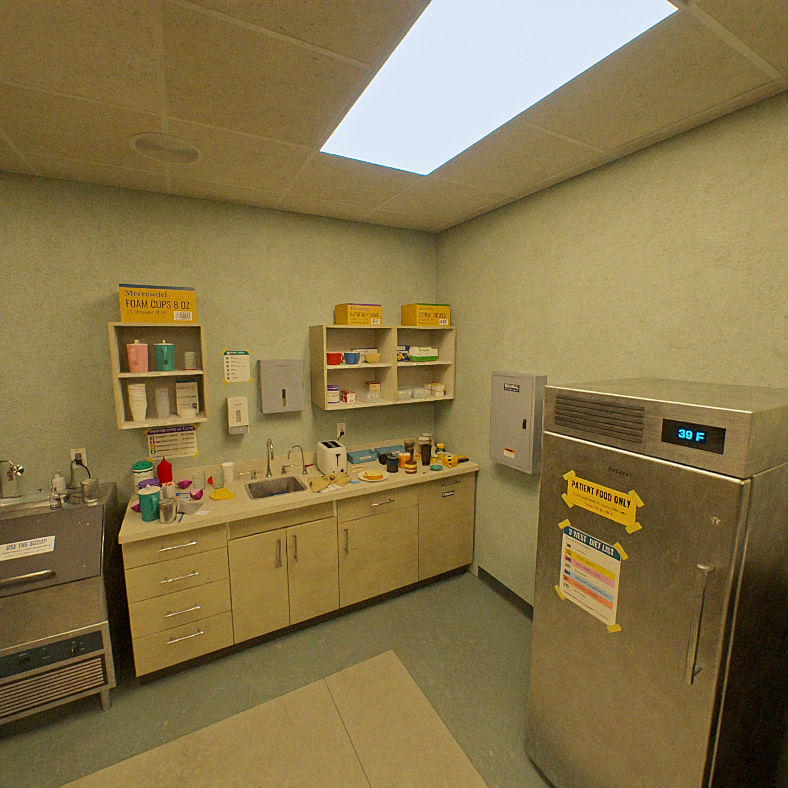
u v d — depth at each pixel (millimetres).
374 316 2739
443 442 3288
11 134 1598
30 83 1281
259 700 1969
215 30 1072
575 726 1432
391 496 2579
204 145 1720
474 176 2070
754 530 1017
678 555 1090
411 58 1179
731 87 1317
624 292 1872
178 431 2457
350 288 2892
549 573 1499
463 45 1125
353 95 1371
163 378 2369
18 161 1843
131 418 2241
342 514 2423
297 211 2628
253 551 2186
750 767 1257
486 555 2892
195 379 2370
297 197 2370
